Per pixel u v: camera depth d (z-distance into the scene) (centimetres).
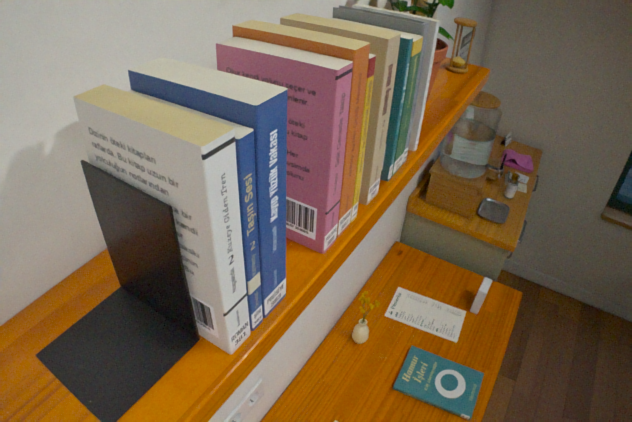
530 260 256.2
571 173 215.9
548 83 200.4
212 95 28.6
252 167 29.2
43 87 33.3
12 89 30.8
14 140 32.6
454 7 136.0
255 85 29.7
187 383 33.7
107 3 35.6
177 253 30.7
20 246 36.3
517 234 158.5
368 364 128.9
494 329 140.3
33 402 30.4
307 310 113.1
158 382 33.5
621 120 187.5
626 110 183.8
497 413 189.2
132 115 27.1
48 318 37.5
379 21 53.3
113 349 35.5
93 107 28.6
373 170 51.8
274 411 115.1
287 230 48.2
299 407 116.5
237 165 28.0
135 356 35.1
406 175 61.9
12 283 36.6
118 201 32.0
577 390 197.0
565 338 224.8
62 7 31.9
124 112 27.4
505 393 198.0
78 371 33.3
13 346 34.5
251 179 29.6
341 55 37.2
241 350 36.7
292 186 44.3
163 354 35.6
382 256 166.1
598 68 182.5
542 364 211.2
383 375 125.8
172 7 42.3
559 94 199.8
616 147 195.1
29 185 35.3
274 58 37.4
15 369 32.6
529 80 205.2
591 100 191.8
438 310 146.6
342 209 47.2
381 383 123.6
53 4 31.1
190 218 28.4
